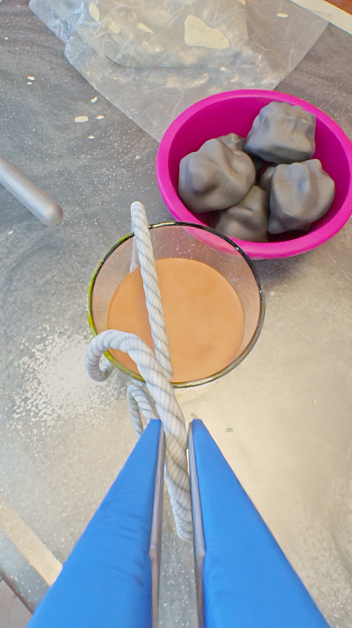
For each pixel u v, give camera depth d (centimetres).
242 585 6.2
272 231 32.5
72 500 29.7
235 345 21.9
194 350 21.9
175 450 12.3
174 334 22.2
